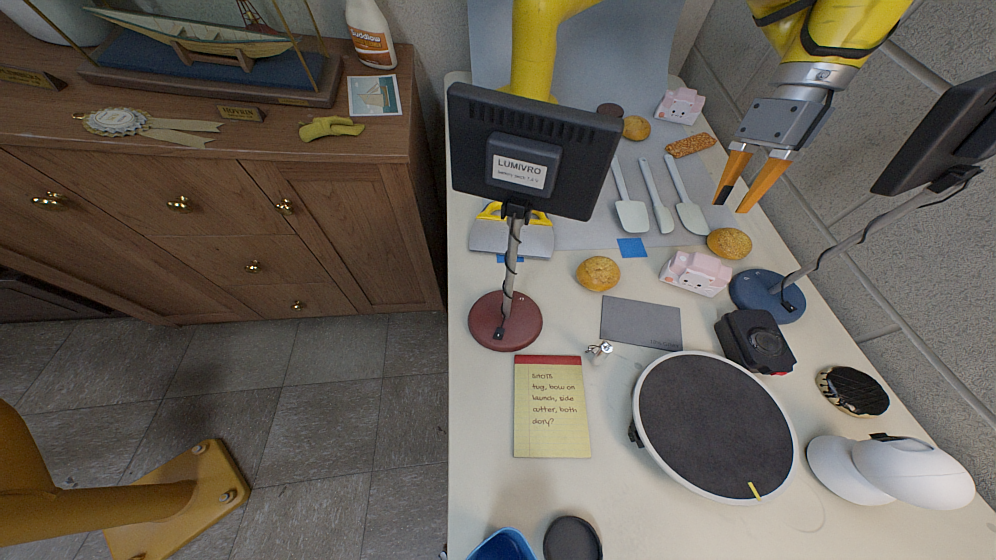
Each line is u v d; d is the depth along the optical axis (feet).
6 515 2.277
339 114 2.458
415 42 3.053
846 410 1.764
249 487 3.498
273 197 2.569
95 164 2.284
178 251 2.999
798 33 1.495
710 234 2.264
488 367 1.755
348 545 3.314
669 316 1.982
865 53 1.387
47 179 2.366
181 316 3.912
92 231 2.787
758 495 1.431
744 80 2.727
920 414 1.827
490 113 0.938
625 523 1.460
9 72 2.246
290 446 3.687
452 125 0.993
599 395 1.723
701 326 1.974
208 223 2.747
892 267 1.870
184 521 3.280
